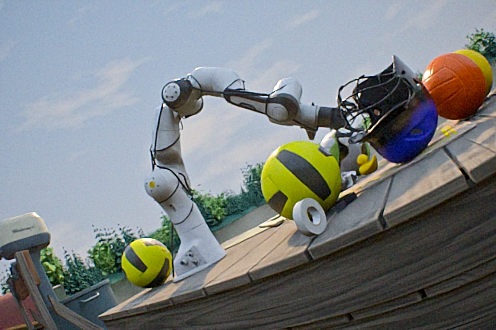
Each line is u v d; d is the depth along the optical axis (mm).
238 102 974
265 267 536
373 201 535
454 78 674
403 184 509
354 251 450
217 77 1006
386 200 514
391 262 418
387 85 820
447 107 719
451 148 526
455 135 593
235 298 604
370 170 930
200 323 684
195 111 1127
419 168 550
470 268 349
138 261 1035
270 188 700
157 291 971
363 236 429
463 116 720
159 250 1094
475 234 342
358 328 481
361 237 430
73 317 1241
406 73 661
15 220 1517
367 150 1069
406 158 666
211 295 643
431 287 390
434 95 737
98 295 1516
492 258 329
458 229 356
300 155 678
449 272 367
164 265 1078
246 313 595
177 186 1018
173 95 988
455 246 360
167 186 981
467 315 364
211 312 654
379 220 418
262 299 565
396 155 671
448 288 374
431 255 382
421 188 405
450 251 365
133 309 835
